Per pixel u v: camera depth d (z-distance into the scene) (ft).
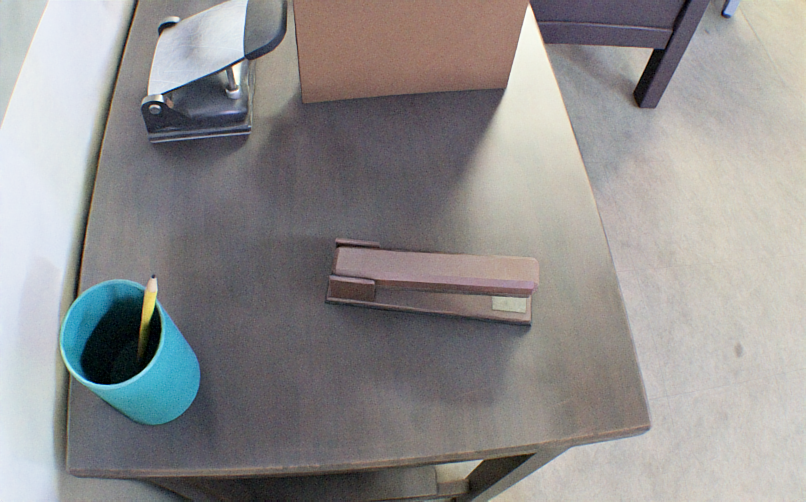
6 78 0.886
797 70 5.982
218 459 1.486
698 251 4.731
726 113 5.505
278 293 1.713
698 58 5.852
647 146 5.205
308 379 1.604
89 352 1.413
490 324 1.708
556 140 2.028
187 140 1.943
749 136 5.391
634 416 1.602
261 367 1.610
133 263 1.726
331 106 2.037
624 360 1.678
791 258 4.768
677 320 4.432
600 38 4.631
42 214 1.589
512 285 1.569
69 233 1.783
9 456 1.252
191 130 1.906
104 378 1.493
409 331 1.685
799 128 5.530
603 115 5.334
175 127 1.895
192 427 1.519
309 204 1.853
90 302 1.353
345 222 1.831
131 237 1.765
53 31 1.627
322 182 1.893
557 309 1.741
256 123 1.988
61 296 1.692
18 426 1.326
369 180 1.906
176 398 1.446
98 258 1.725
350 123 2.007
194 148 1.929
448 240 1.824
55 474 1.486
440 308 1.693
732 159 5.229
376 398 1.592
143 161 1.896
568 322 1.724
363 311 1.704
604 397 1.624
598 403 1.616
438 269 1.590
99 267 1.712
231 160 1.914
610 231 4.762
